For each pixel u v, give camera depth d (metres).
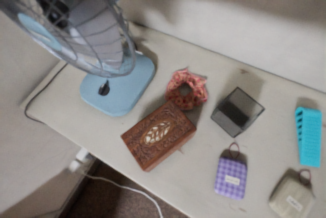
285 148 0.420
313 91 0.471
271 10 0.365
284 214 0.355
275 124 0.444
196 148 0.436
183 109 0.468
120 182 1.162
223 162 0.400
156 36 0.586
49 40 0.263
